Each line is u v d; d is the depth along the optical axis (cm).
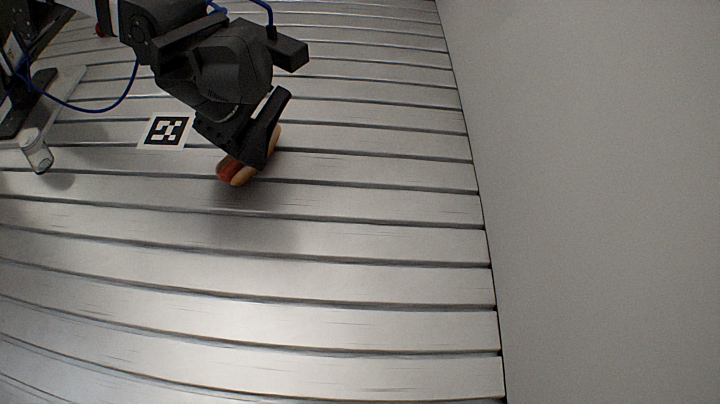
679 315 18.8
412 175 59.7
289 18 82.1
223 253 51.1
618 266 26.0
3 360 35.5
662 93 21.2
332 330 45.7
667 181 21.1
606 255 27.7
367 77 71.8
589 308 29.2
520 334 41.5
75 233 48.5
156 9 30.9
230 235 51.3
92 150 57.2
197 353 42.2
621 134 26.2
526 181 43.3
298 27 80.0
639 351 22.0
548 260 37.2
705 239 17.3
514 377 41.3
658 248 21.7
